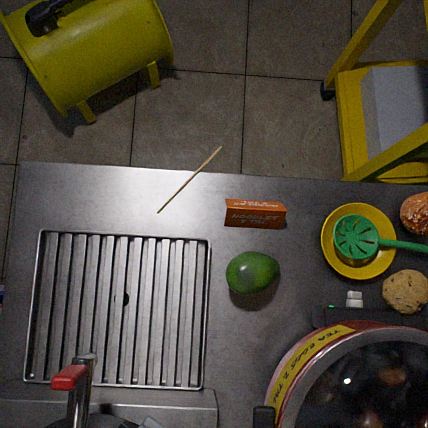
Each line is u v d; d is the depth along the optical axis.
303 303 0.689
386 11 1.116
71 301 0.670
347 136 1.420
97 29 1.258
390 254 0.688
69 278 0.675
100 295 0.673
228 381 0.667
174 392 0.630
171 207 0.702
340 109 1.438
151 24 1.305
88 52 1.273
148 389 0.639
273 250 0.699
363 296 0.695
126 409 0.561
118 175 0.706
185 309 0.660
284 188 0.715
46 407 0.557
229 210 0.658
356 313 0.613
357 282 0.698
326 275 0.698
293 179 0.718
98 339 0.647
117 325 0.651
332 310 0.613
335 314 0.610
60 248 0.681
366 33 1.216
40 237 0.665
